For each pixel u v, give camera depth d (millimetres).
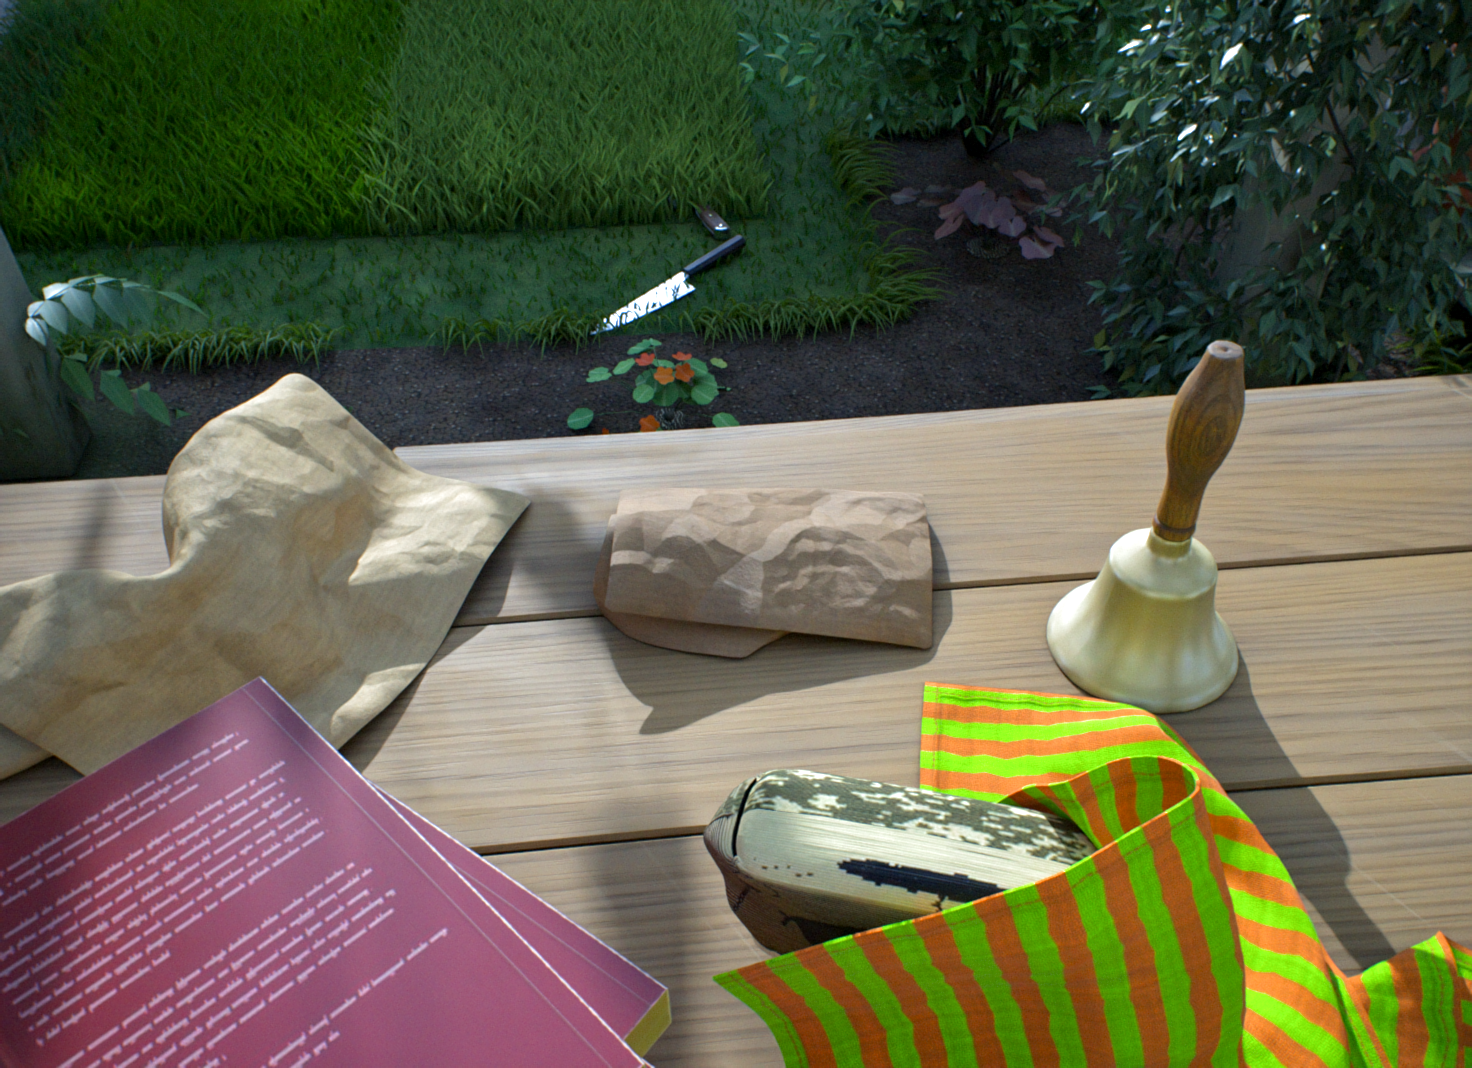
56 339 2129
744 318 2124
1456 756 561
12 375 1755
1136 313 1957
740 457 711
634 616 610
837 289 2235
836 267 2286
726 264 2294
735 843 448
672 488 658
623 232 2360
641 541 608
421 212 2362
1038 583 643
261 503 585
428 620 613
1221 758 561
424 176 2399
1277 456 707
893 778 553
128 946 349
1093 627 586
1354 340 1768
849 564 619
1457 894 514
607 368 1973
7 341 1722
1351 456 706
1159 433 723
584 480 697
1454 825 536
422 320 2170
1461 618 620
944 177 2511
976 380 2038
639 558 603
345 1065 324
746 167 2392
